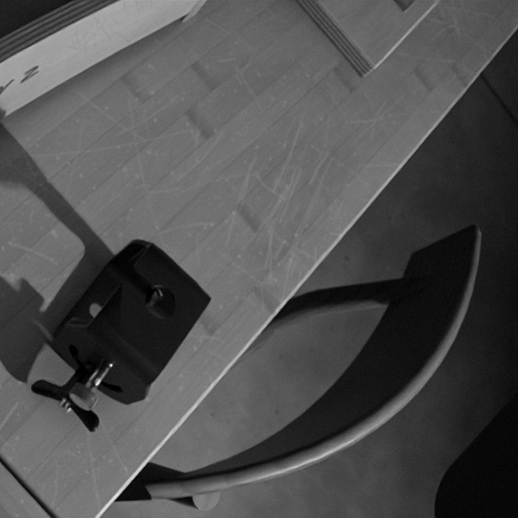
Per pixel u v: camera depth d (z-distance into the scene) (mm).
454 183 1990
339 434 629
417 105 611
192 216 487
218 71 525
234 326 482
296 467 609
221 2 541
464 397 1828
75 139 461
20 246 428
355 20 576
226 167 508
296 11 574
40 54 376
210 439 1489
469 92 2118
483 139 2094
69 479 409
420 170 1940
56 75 429
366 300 890
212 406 1508
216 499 609
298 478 1559
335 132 561
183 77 510
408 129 599
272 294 501
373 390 707
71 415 419
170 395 451
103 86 479
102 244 453
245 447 1520
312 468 1580
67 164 454
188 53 516
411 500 1680
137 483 577
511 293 1996
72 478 410
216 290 482
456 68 648
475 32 676
